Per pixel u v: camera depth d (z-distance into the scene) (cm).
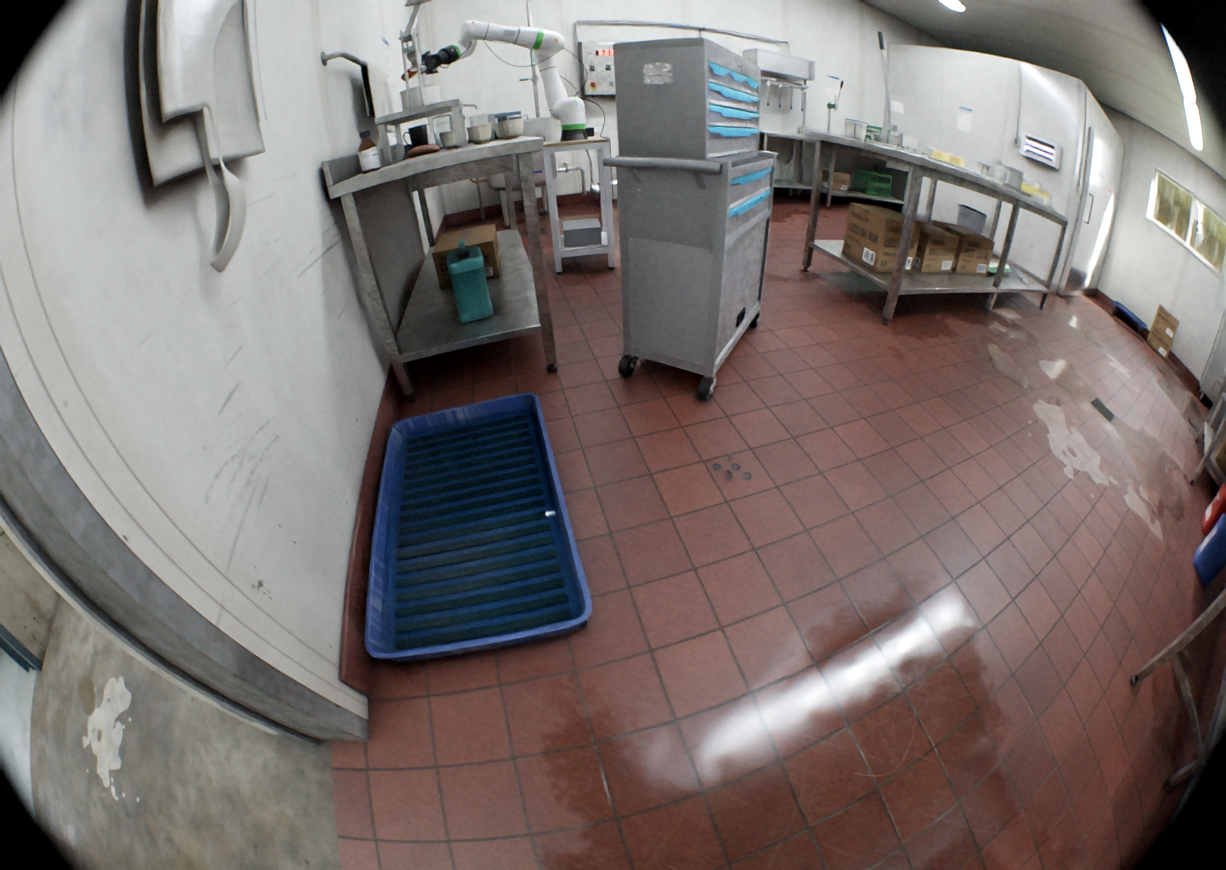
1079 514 82.9
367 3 107.6
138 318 30.0
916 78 294.5
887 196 402.7
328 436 87.8
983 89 218.2
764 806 52.4
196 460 41.2
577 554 89.5
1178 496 66.4
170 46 15.5
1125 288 230.7
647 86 87.4
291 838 41.5
